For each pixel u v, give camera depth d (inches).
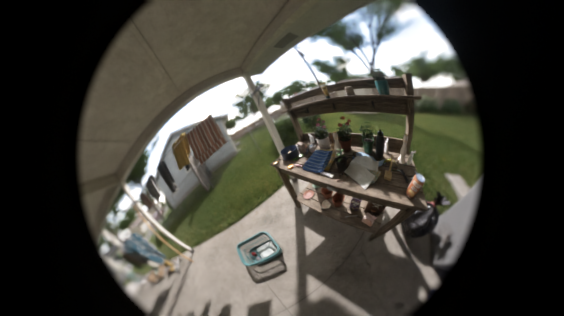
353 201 25.85
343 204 32.92
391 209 14.32
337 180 19.75
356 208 25.14
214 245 35.97
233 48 16.55
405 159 6.83
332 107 25.81
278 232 43.58
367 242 12.99
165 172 20.21
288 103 41.21
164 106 13.54
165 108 15.12
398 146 10.29
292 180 78.33
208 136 30.59
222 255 28.18
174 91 13.69
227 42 10.65
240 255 24.48
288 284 10.69
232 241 41.40
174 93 14.72
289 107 41.79
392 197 6.16
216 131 32.44
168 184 21.03
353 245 16.93
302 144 36.66
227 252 31.53
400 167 7.62
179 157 26.91
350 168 20.03
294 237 37.40
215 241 40.17
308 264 19.37
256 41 17.42
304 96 33.30
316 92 28.19
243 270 19.31
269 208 63.40
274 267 21.76
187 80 16.15
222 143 35.71
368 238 14.27
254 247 35.21
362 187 13.93
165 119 17.62
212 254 26.85
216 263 19.98
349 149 25.17
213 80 31.93
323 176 23.39
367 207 20.51
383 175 11.30
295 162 35.14
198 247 29.35
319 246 26.77
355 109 20.55
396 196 5.39
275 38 14.99
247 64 34.20
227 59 23.16
